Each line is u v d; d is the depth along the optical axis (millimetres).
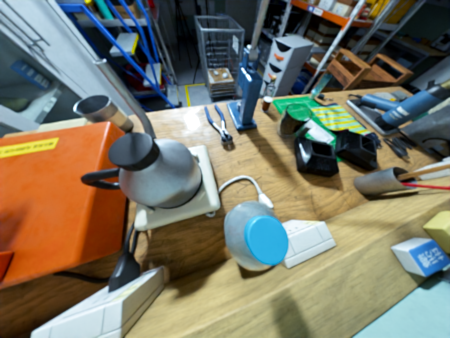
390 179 235
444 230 125
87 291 178
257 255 66
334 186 302
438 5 1493
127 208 240
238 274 152
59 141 209
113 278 137
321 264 119
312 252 138
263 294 104
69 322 97
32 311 162
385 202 239
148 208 185
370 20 1077
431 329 82
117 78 110
